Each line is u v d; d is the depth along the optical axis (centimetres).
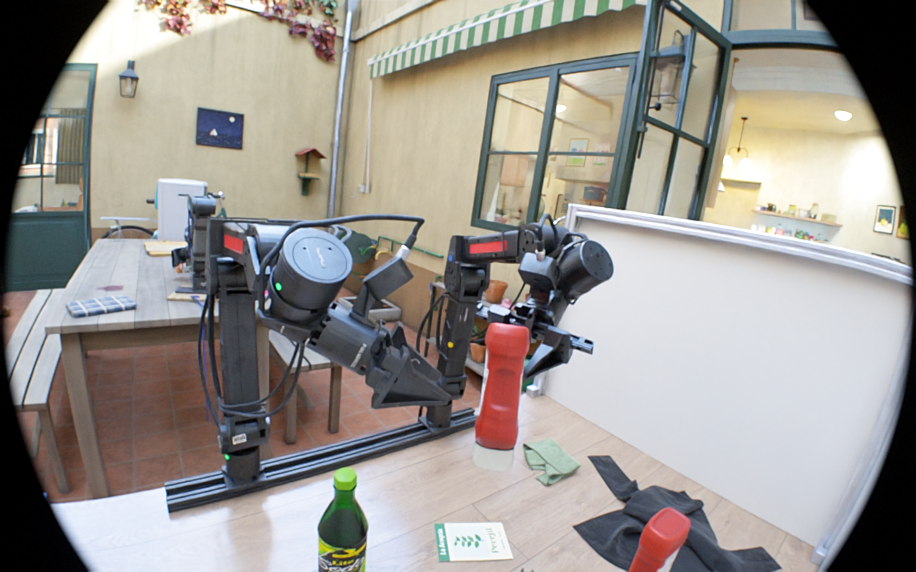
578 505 77.6
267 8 383.1
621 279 102.7
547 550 65.5
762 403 77.3
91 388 201.1
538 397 122.4
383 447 84.6
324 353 39.6
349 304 389.7
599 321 108.4
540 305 54.0
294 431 191.6
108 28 299.7
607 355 106.9
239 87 395.1
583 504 78.0
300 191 468.0
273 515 64.2
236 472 65.7
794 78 333.2
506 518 72.0
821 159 490.6
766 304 76.4
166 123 362.4
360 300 41.2
